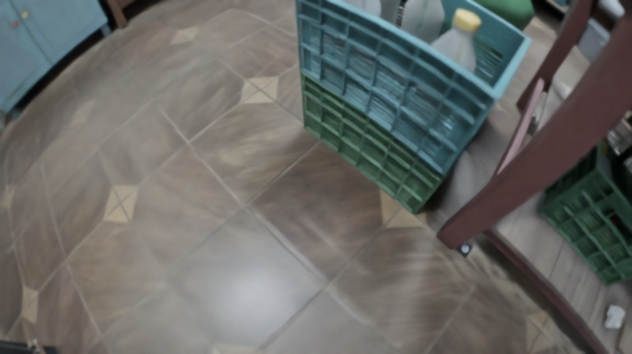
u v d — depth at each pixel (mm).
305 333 576
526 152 332
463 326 558
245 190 743
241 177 761
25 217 707
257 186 747
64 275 619
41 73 967
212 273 643
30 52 837
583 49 1107
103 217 711
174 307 601
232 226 698
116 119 890
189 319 588
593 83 178
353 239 676
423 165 545
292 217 707
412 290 612
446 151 464
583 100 201
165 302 605
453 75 342
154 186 756
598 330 326
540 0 1447
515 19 494
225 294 620
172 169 780
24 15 670
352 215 704
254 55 997
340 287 624
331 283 632
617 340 293
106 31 1184
